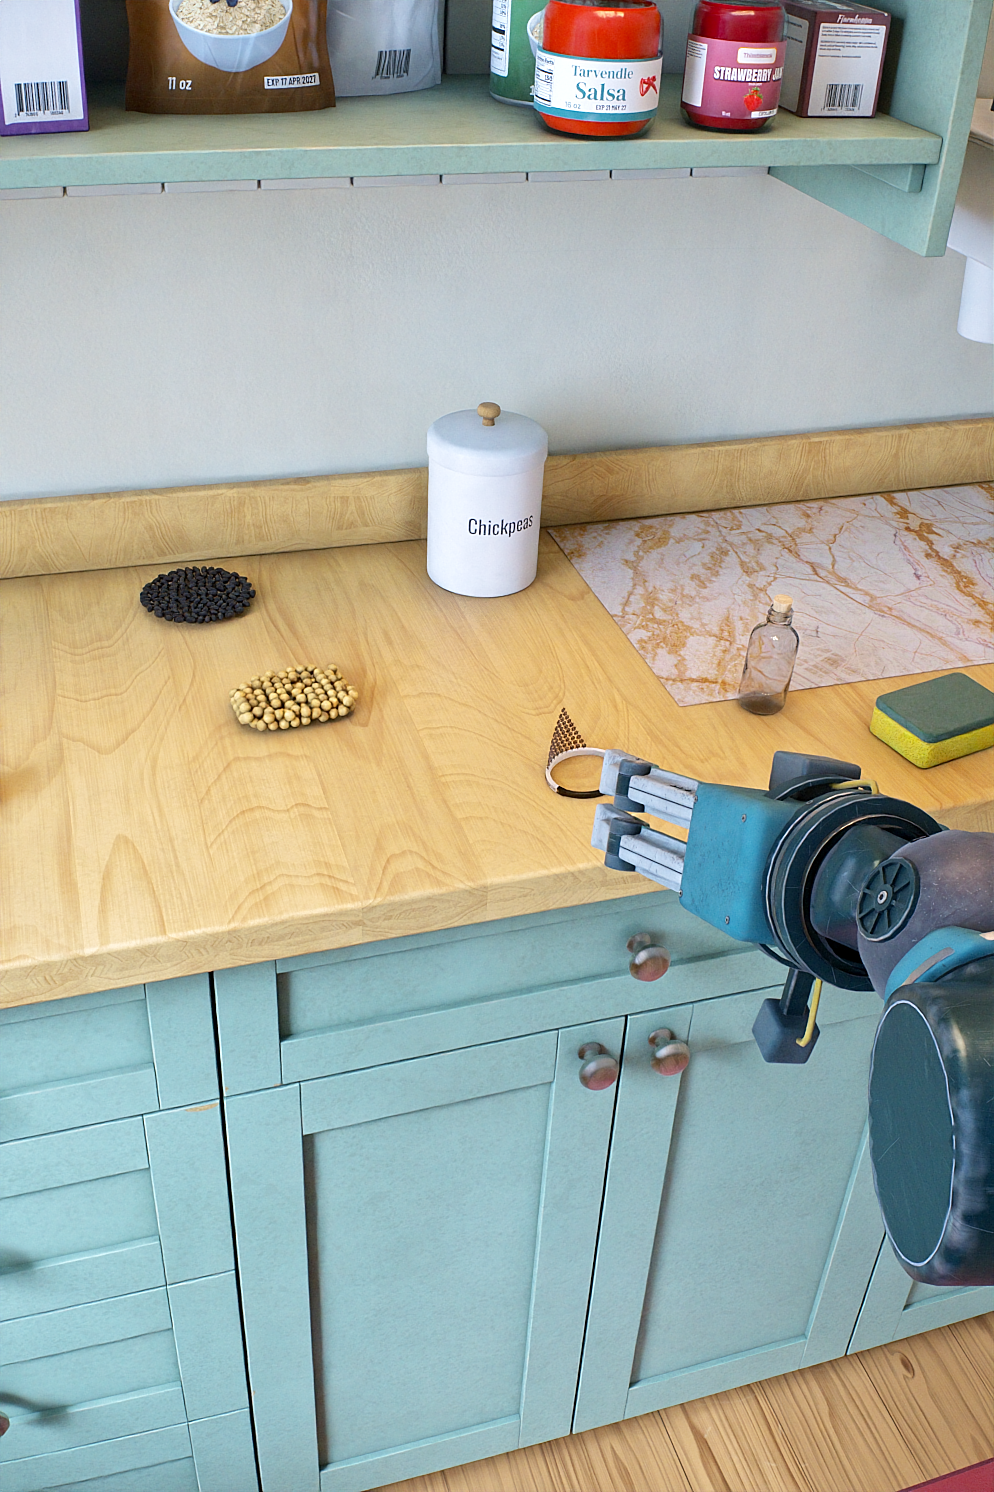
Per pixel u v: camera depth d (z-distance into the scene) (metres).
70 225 1.170
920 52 1.073
